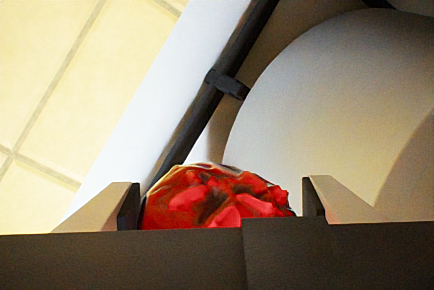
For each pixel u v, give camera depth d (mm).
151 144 482
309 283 60
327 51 426
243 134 440
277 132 415
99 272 69
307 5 508
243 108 448
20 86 386
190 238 78
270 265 65
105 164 470
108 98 412
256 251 69
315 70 419
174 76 475
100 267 70
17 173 399
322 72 414
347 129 374
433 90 353
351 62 406
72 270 70
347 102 385
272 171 411
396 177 340
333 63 414
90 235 80
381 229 78
